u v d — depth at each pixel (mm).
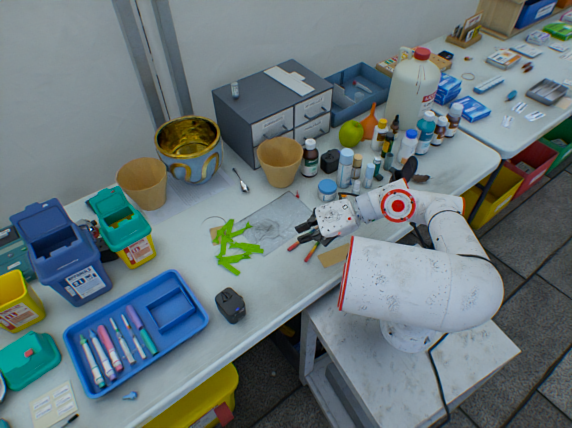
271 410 1577
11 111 1156
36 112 1200
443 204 867
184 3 1252
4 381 936
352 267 549
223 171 1404
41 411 891
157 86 1384
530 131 1554
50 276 923
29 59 1107
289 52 1654
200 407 1252
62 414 887
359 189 1306
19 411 893
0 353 913
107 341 978
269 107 1310
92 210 1268
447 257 560
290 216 1267
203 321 1027
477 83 1780
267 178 1344
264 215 1270
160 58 1322
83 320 1001
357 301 553
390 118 1554
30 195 1345
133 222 1021
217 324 1027
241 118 1282
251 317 1040
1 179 1253
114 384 900
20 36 1062
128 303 1060
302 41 1664
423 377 1013
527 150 2400
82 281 996
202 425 1408
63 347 988
